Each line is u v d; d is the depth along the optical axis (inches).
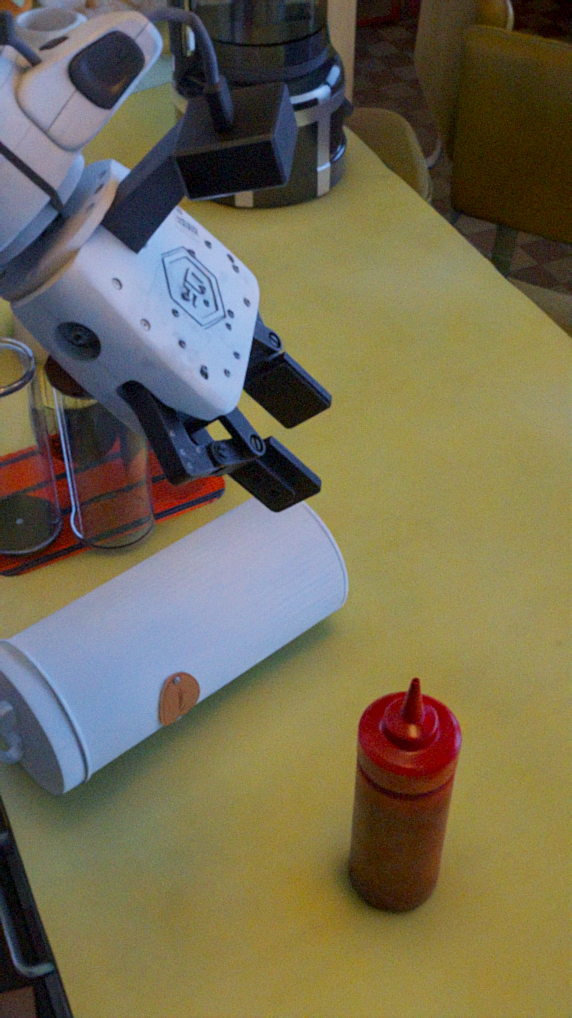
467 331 50.05
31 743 32.47
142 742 35.21
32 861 32.42
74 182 19.69
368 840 29.54
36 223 19.44
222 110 18.20
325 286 52.50
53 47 19.62
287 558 35.11
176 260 21.36
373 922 31.14
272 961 30.39
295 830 33.09
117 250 20.12
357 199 57.93
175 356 20.32
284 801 33.76
